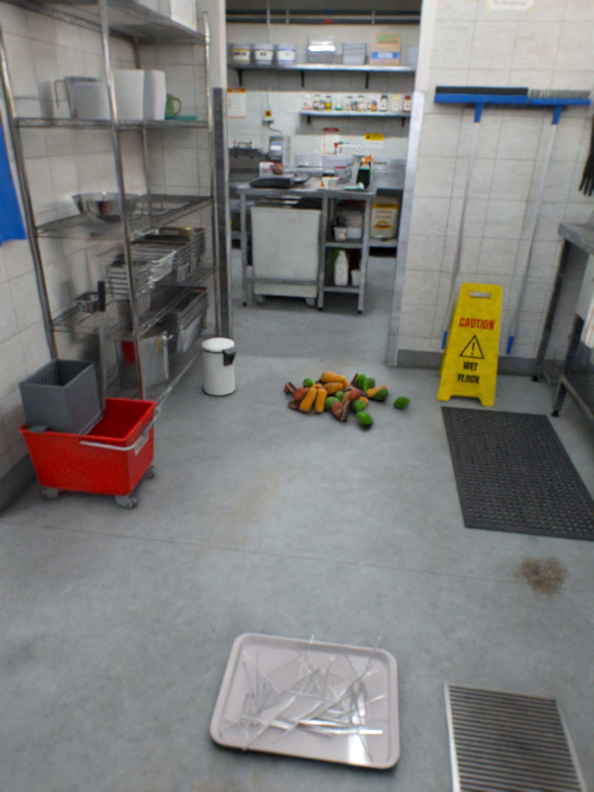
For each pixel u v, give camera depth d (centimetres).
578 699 149.4
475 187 301.2
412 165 300.8
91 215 222.9
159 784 127.8
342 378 310.8
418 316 335.9
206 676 152.8
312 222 425.6
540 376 340.6
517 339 333.5
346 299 481.6
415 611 175.0
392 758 131.4
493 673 155.8
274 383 324.2
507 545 203.6
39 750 134.0
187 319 303.4
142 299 241.0
